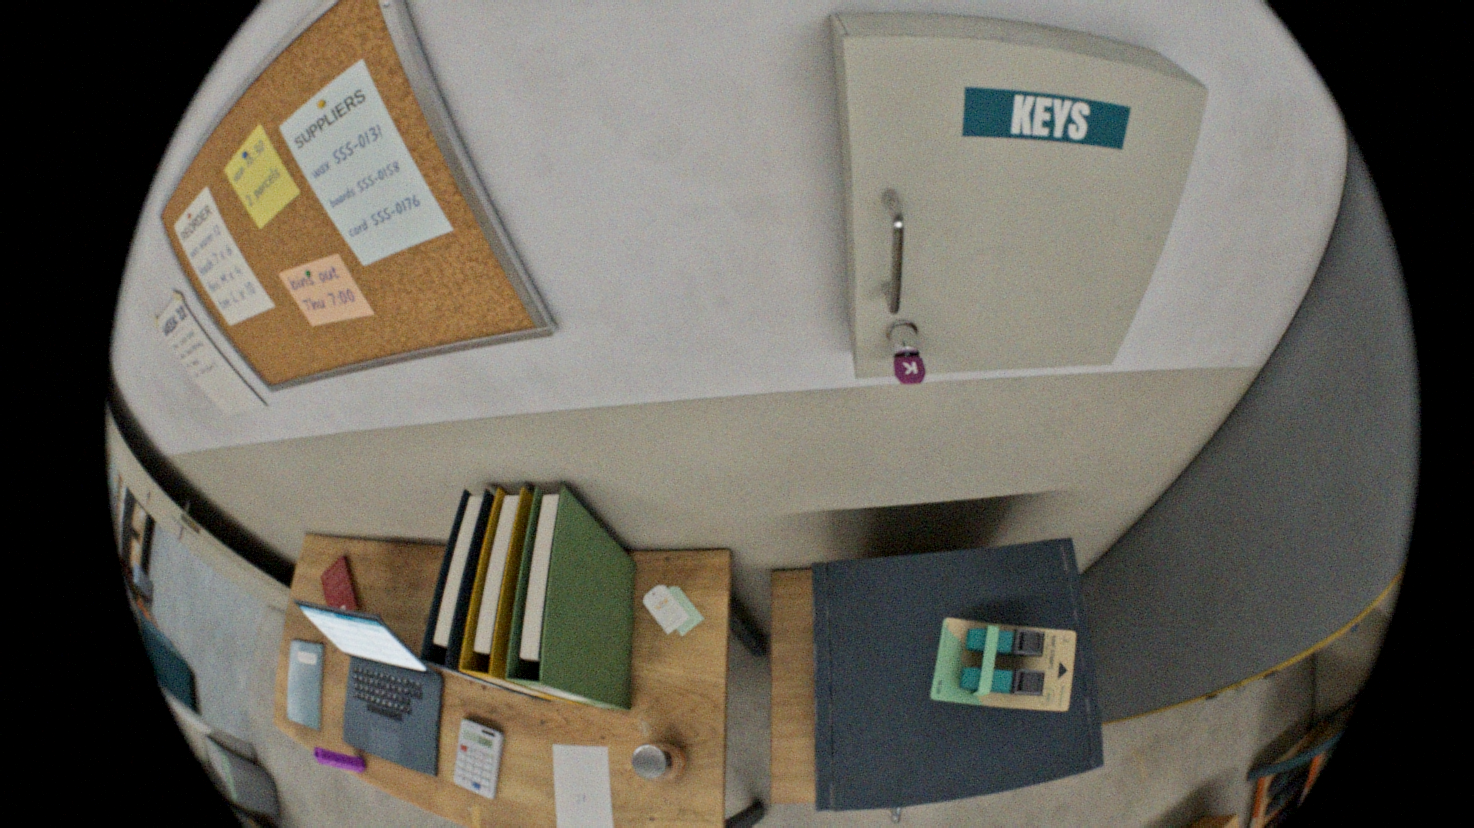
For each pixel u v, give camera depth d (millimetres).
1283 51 159
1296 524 444
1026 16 254
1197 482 722
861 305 403
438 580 669
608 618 820
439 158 336
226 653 1636
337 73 244
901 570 691
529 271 457
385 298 455
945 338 430
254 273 392
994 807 1175
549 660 607
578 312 504
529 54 286
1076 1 232
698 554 990
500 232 406
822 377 586
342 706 840
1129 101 235
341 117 279
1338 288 321
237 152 258
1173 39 228
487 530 707
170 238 289
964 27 239
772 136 356
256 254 371
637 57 299
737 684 1523
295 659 897
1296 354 440
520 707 845
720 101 331
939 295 391
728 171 381
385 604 991
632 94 323
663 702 836
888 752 557
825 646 647
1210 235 377
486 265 434
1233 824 672
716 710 819
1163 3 204
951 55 236
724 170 380
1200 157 311
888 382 591
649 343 542
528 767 775
